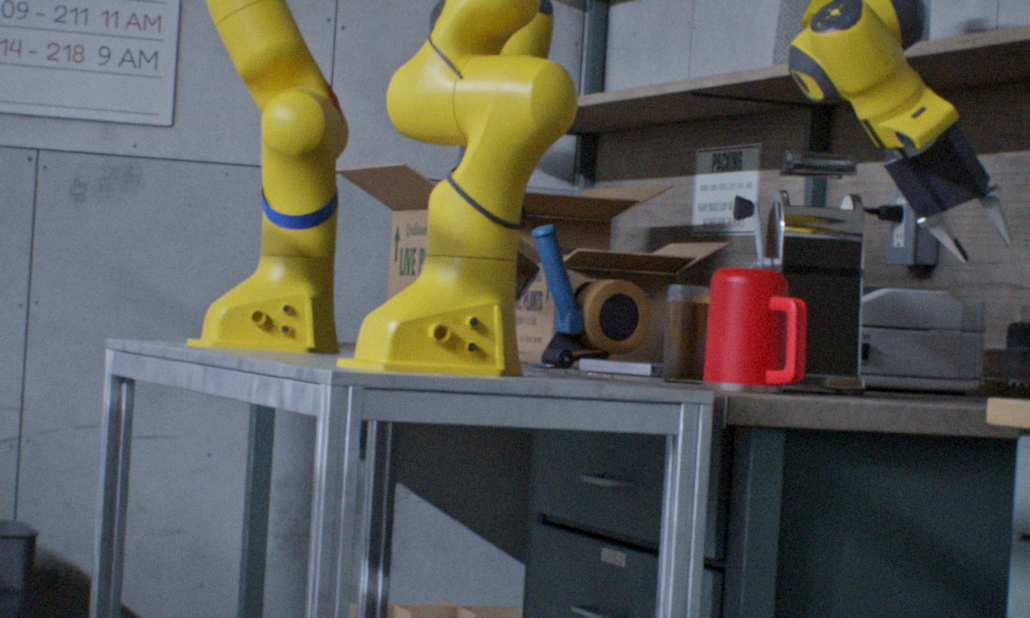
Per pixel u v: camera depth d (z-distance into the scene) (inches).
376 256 225.72
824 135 183.60
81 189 217.31
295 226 154.30
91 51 217.08
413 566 227.35
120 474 160.41
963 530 130.80
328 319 155.51
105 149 217.90
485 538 229.45
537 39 146.55
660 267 169.39
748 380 130.28
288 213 154.45
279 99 152.26
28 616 203.16
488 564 229.59
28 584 202.95
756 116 195.39
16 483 216.03
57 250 216.76
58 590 217.32
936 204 128.63
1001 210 128.66
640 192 197.35
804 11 173.23
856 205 137.86
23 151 215.69
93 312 217.83
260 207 222.30
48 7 215.86
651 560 134.18
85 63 216.94
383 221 225.87
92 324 217.82
